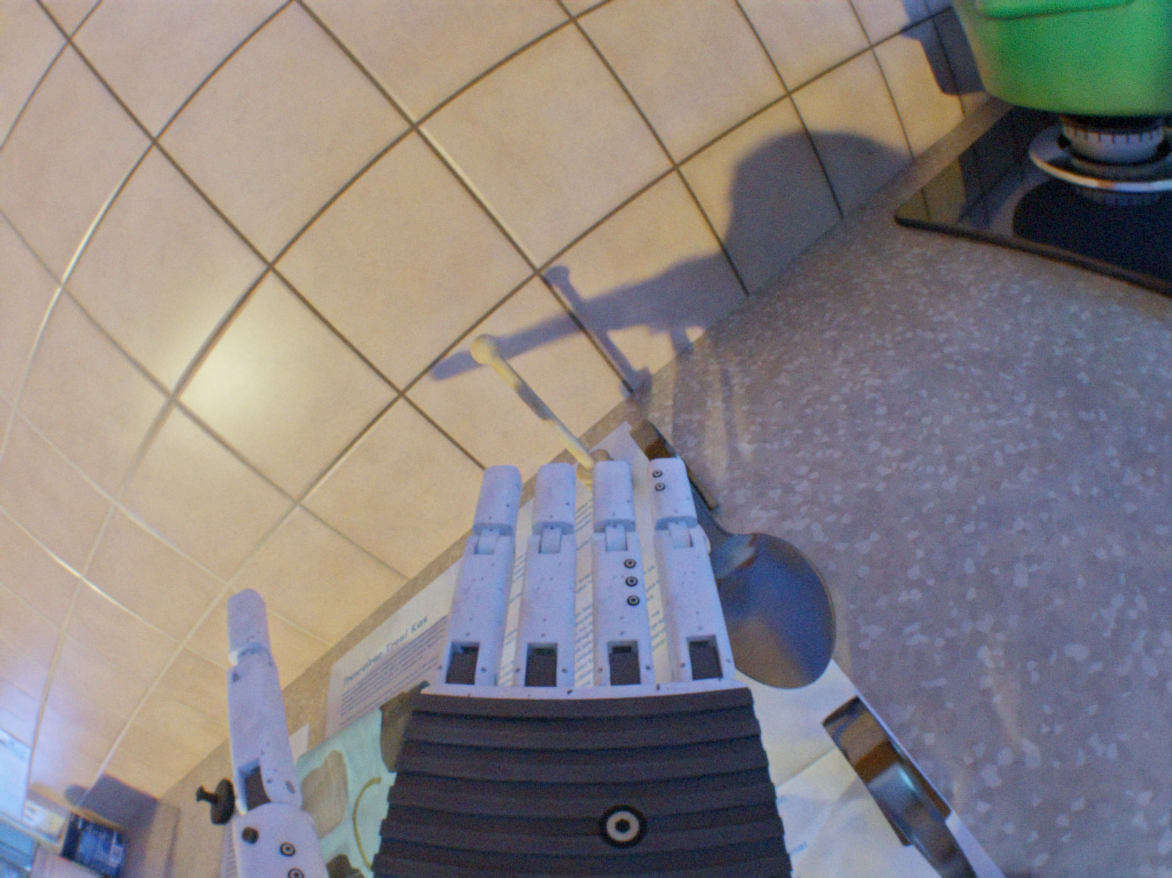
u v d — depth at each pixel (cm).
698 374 26.8
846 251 25.6
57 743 27.0
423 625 26.8
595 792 6.9
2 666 20.7
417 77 17.6
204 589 26.3
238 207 17.6
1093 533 8.8
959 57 23.7
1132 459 8.7
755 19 20.0
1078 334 12.2
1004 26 11.0
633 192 23.9
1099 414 10.3
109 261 15.6
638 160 23.0
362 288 21.9
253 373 21.8
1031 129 19.4
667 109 21.9
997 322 15.4
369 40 15.9
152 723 30.2
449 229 22.0
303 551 27.7
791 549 15.5
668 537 13.6
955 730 8.8
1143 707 5.2
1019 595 9.7
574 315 26.4
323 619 30.8
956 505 12.8
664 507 14.6
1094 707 6.3
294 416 23.7
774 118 23.6
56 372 16.4
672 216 25.2
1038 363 13.1
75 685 25.1
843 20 20.9
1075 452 10.4
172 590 25.4
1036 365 13.1
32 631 21.3
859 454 16.7
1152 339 9.4
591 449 28.3
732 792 6.6
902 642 11.4
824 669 11.9
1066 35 8.3
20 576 19.3
